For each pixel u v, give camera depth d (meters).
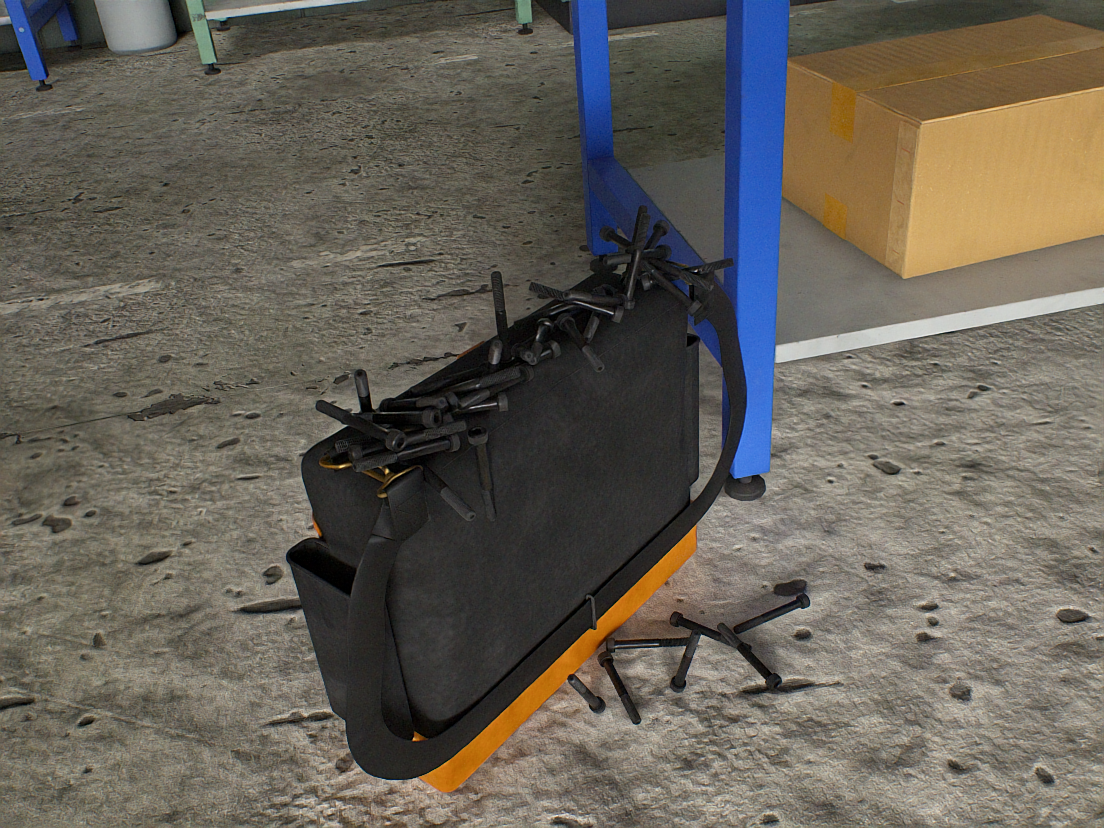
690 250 1.188
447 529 0.694
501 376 0.699
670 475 0.919
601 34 1.386
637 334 0.827
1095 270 1.072
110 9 3.009
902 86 1.095
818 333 1.004
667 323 0.851
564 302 0.816
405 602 0.712
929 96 1.059
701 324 1.077
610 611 0.915
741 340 0.977
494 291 0.731
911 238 1.062
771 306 0.965
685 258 1.170
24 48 2.726
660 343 0.845
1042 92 1.041
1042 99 1.027
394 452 0.645
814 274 1.112
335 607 0.699
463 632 0.743
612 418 0.815
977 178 1.049
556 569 0.816
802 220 1.236
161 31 3.083
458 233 1.743
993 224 1.085
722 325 0.908
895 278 1.090
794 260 1.145
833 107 1.139
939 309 1.026
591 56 1.399
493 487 0.720
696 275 0.845
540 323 0.796
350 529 0.688
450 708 0.770
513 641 0.798
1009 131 1.032
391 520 0.643
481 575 0.739
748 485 1.086
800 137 1.224
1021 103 1.022
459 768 0.798
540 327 0.788
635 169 1.425
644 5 2.885
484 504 0.717
